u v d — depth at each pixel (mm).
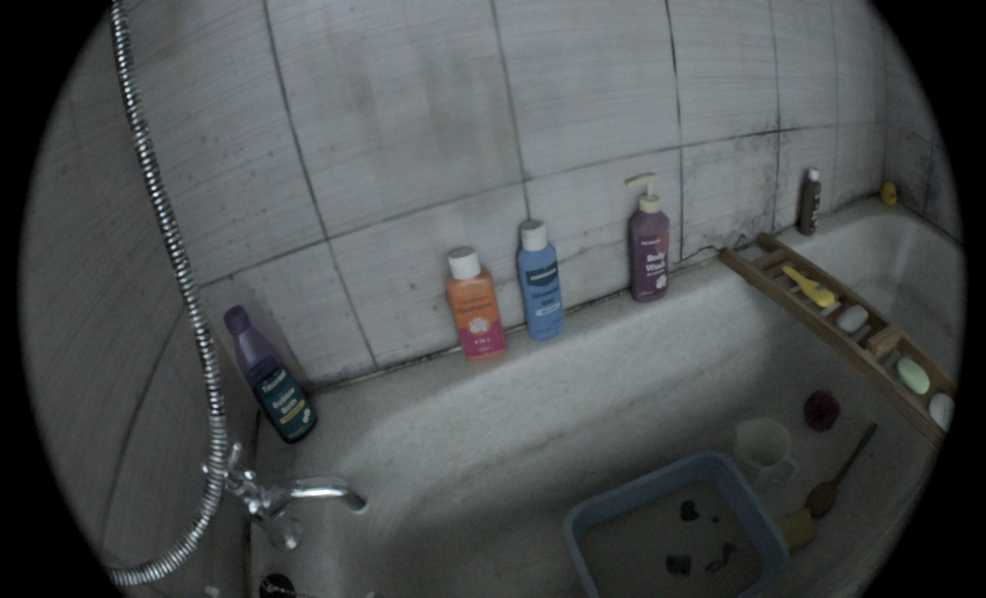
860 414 764
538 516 790
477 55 495
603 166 618
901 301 785
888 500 521
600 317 695
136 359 339
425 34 464
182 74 384
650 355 723
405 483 626
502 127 551
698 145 645
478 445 680
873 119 752
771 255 698
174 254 220
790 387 896
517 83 527
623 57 542
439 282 633
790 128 682
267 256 538
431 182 561
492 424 673
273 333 592
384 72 474
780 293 610
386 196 552
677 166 652
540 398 685
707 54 567
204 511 226
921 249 716
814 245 761
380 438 580
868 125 755
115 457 249
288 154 486
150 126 397
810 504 611
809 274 649
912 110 648
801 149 716
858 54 639
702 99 605
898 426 671
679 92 589
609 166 620
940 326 636
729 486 674
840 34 600
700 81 588
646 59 551
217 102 421
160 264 438
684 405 810
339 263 576
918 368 377
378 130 508
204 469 363
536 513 788
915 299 736
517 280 669
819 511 589
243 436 549
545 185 608
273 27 401
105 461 232
